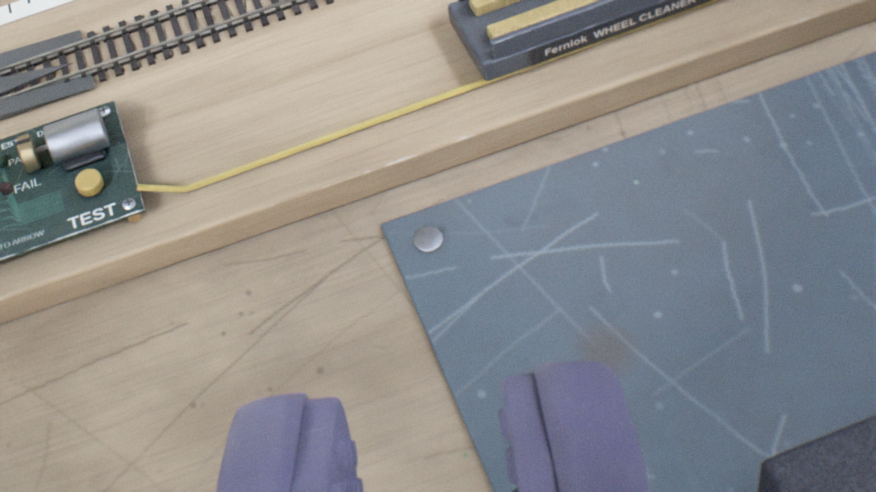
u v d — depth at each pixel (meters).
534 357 0.517
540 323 0.526
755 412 0.486
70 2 0.674
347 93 0.601
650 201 0.552
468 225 0.561
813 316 0.505
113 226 0.578
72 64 0.646
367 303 0.550
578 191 0.562
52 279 0.567
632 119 0.583
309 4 0.638
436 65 0.601
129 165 0.586
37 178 0.591
